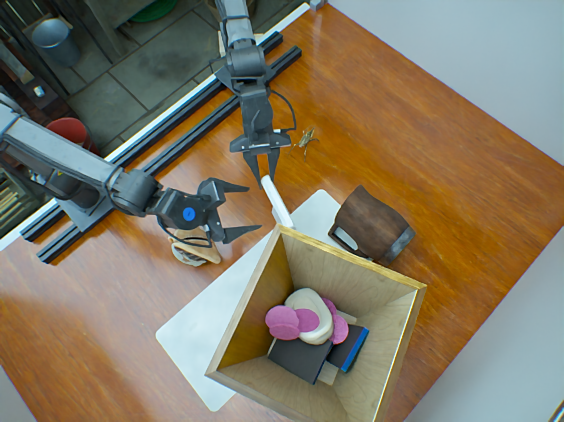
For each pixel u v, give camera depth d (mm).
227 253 1027
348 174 1095
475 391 689
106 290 1004
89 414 902
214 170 1116
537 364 585
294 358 855
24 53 2440
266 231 1045
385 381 629
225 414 892
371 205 928
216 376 638
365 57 1239
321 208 1061
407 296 701
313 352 846
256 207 1070
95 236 1058
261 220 1056
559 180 1064
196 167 1122
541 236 1011
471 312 950
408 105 1169
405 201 1060
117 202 692
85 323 977
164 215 680
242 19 749
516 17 894
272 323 807
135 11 2260
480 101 1138
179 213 687
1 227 1991
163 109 2249
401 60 1229
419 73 1209
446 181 1076
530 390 546
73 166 676
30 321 984
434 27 1078
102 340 960
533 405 513
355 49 1252
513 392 580
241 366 727
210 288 994
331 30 1284
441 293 969
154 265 1023
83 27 2107
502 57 989
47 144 669
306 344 860
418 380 901
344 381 818
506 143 1111
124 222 1070
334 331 872
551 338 611
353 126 1150
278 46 1268
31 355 954
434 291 972
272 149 848
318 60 1242
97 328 971
